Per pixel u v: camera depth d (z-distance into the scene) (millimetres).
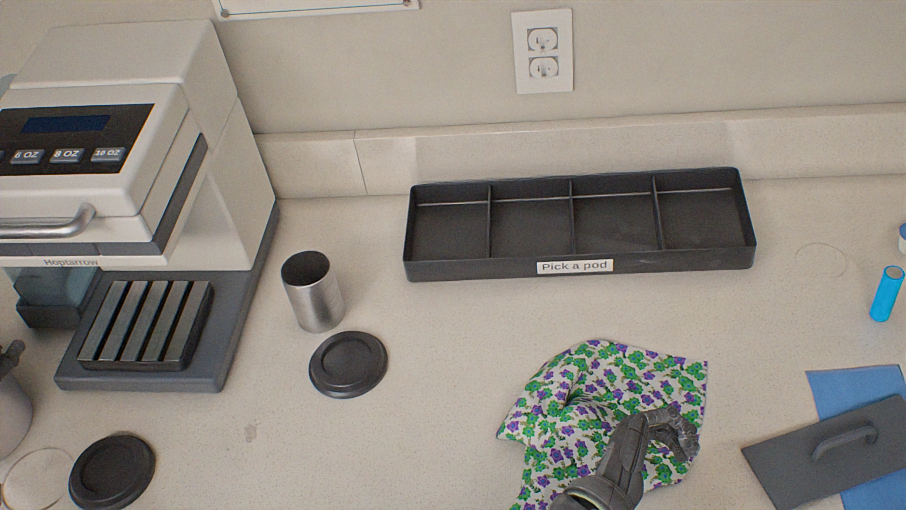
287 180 1220
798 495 859
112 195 820
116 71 949
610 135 1128
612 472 766
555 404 933
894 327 990
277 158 1191
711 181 1149
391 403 995
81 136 877
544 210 1169
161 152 885
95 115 897
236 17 1054
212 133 1001
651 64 1075
